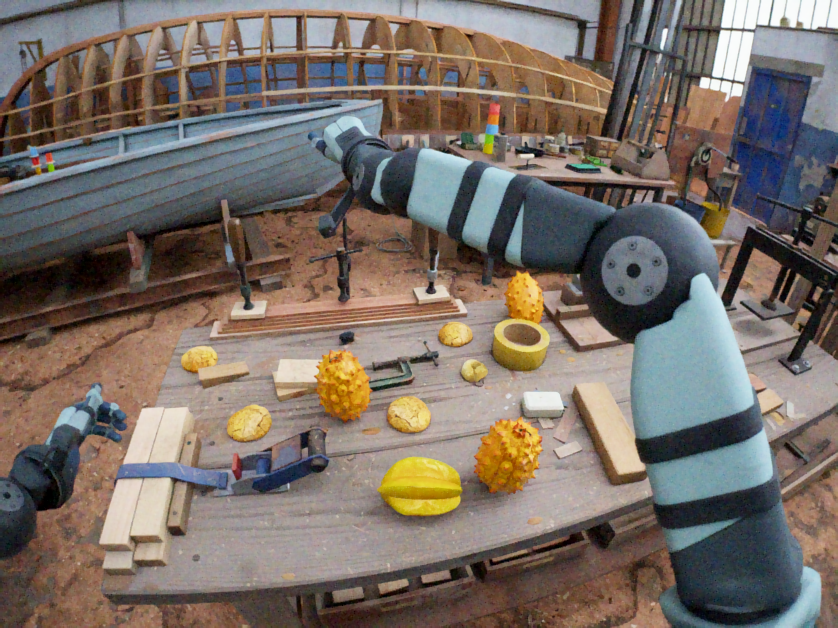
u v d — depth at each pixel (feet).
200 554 1.383
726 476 0.617
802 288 3.486
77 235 5.894
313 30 20.051
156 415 1.819
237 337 2.624
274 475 1.622
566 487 1.837
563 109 15.017
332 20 20.041
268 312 2.679
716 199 18.571
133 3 16.165
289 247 10.036
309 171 9.043
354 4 19.881
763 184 15.809
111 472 4.168
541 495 1.797
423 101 18.127
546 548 3.421
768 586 0.541
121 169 5.619
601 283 0.763
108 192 5.723
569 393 2.412
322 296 8.189
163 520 1.379
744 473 0.597
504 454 1.587
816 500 4.292
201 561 1.359
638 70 11.289
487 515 1.699
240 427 1.919
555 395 2.269
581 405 2.247
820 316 2.520
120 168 5.596
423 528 1.627
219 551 1.413
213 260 9.239
